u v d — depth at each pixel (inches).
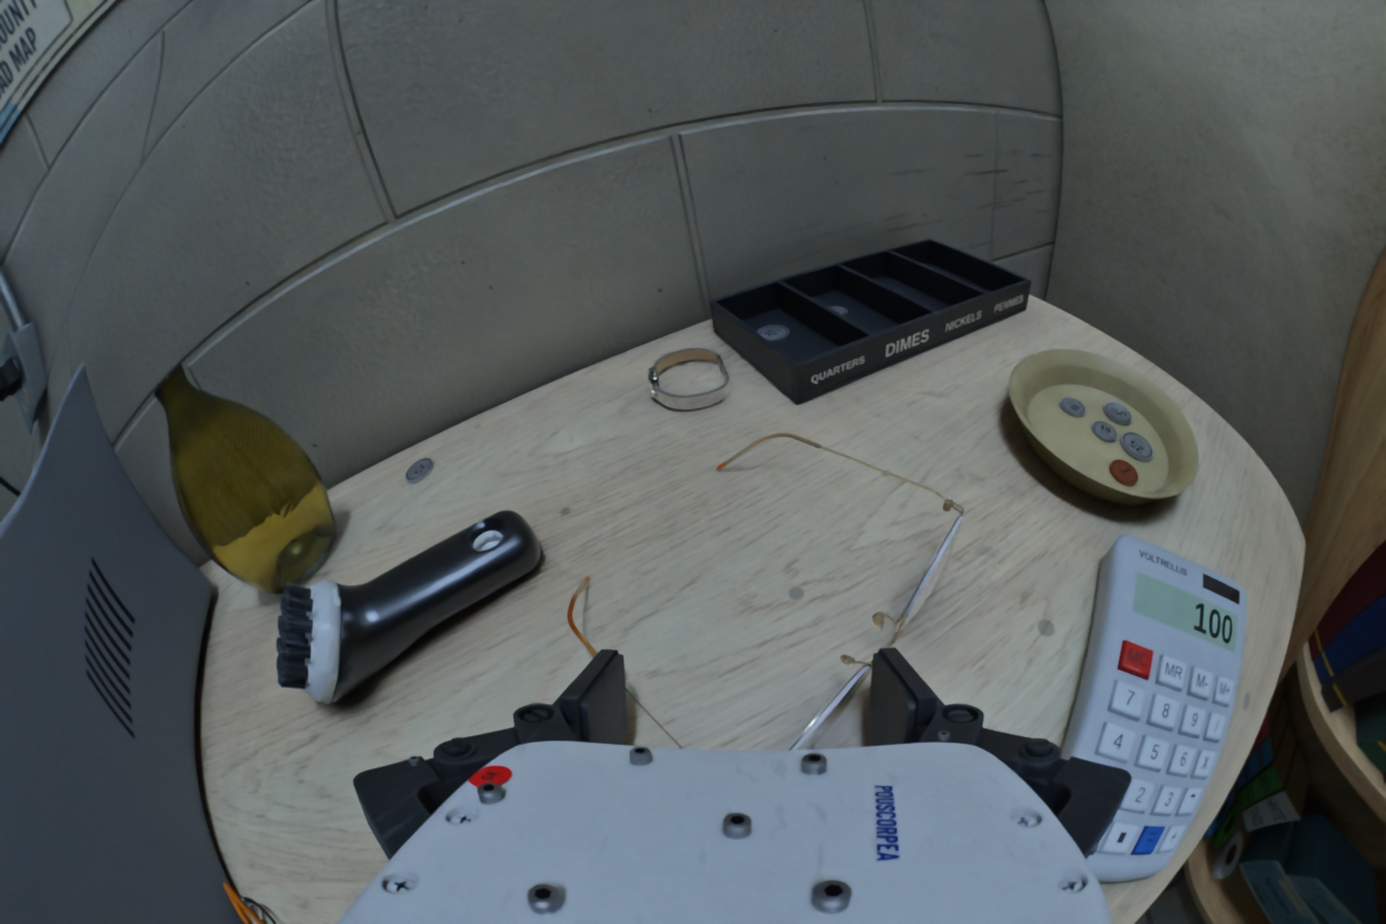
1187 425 6.81
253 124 5.95
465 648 7.72
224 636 8.51
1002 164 16.40
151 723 3.77
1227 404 13.20
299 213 8.24
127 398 6.93
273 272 8.65
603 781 2.57
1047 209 19.38
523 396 13.83
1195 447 6.33
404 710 6.87
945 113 13.87
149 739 3.20
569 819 2.12
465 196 10.16
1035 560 6.82
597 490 10.18
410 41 7.01
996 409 9.69
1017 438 8.92
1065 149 16.98
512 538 8.28
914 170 15.02
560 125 10.08
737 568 8.09
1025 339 11.53
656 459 10.57
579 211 11.69
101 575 3.85
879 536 7.97
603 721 4.73
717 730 6.08
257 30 3.43
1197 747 2.81
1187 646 4.09
